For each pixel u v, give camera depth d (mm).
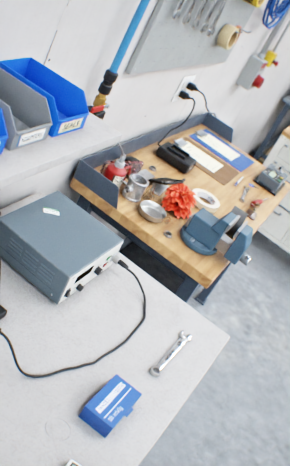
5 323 1169
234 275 3439
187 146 2407
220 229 1695
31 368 1102
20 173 852
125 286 1455
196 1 1670
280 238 3685
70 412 1055
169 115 2297
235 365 2751
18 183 1525
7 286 1262
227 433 2345
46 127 941
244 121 3847
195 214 1732
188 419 2324
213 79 2501
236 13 2079
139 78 1768
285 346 3066
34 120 964
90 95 1550
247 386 2658
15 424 975
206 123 2739
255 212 2167
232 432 2362
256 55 2852
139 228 1723
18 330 1170
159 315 1420
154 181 1942
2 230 1279
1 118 838
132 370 1223
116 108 1774
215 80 2540
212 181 2234
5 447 924
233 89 2957
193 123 2613
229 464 2199
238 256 1703
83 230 1384
